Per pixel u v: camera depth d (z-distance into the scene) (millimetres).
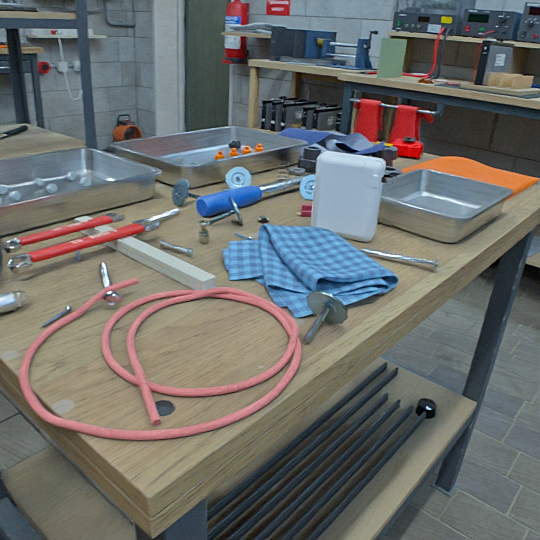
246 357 379
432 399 1120
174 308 437
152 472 276
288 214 674
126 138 4289
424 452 974
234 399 336
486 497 1247
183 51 4244
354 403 1094
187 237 582
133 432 295
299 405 362
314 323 407
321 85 3153
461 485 1279
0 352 364
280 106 2926
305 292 463
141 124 4440
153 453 289
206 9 4255
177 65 4248
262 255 508
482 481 1294
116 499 293
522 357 1829
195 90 4447
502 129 2548
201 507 362
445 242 611
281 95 3372
